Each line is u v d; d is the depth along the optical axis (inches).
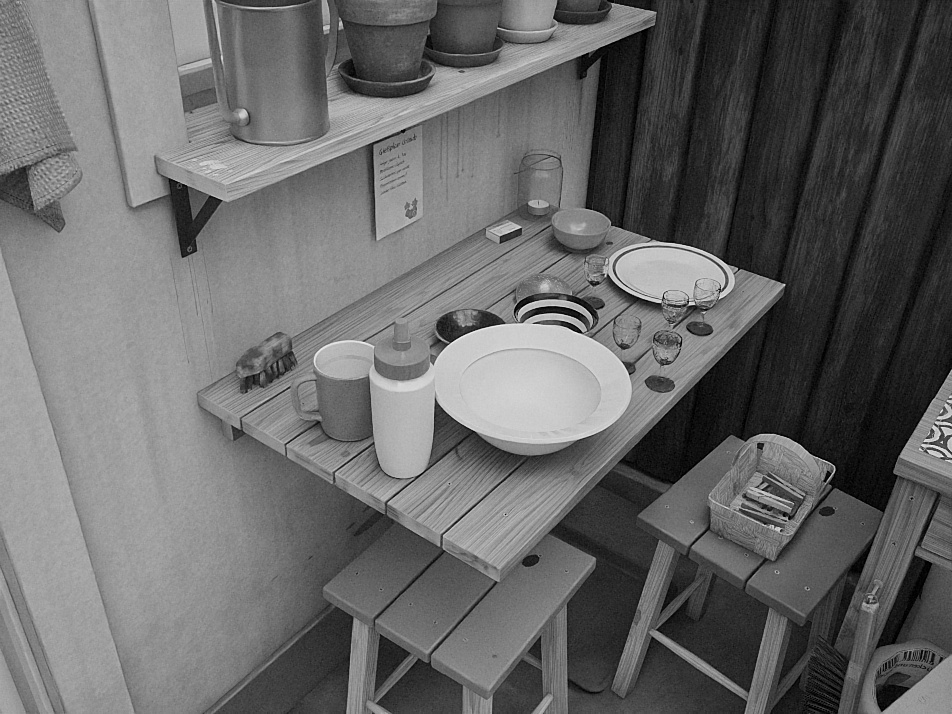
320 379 43.24
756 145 63.53
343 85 48.24
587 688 66.81
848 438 69.13
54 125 32.53
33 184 33.89
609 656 70.38
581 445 45.35
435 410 47.29
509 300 56.39
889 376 65.15
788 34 58.97
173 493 49.33
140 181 40.07
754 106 63.13
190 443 48.99
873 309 63.46
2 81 32.04
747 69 61.61
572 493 42.52
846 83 58.10
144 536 48.75
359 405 43.77
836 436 69.56
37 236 37.66
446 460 44.14
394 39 45.21
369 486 42.51
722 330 54.31
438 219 59.67
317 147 41.32
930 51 54.48
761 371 71.25
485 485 42.79
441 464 43.89
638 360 51.93
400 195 54.74
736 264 68.37
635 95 67.80
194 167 39.09
